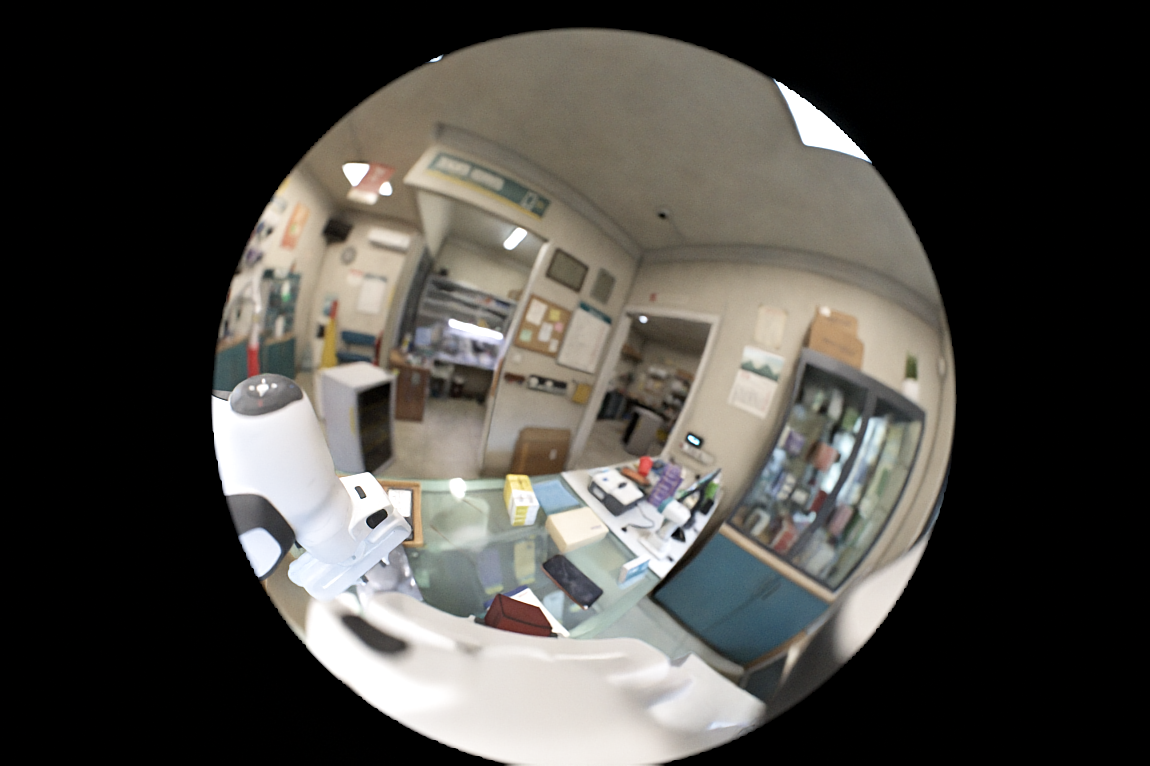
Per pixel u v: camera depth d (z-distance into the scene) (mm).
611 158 703
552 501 604
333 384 663
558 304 1616
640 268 1929
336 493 76
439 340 2919
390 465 1238
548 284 1487
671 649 553
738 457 1078
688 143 406
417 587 165
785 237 645
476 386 3723
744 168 384
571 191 1125
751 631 388
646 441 3800
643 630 715
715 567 750
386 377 1056
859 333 433
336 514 68
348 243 1123
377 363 1557
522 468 1963
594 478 719
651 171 727
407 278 1421
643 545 512
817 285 641
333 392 674
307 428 50
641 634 685
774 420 925
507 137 543
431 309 2652
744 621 461
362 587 95
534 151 702
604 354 2150
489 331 3278
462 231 2103
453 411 2763
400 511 301
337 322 1533
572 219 1322
